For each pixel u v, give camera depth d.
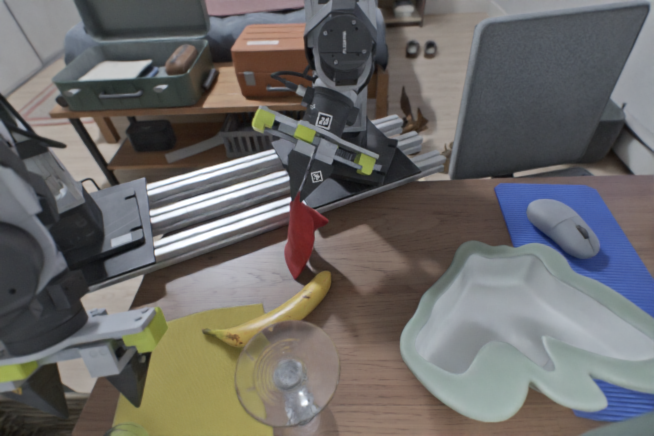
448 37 3.076
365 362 0.417
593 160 1.773
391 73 2.634
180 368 0.420
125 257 0.497
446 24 3.300
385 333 0.441
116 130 2.128
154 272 0.522
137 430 0.346
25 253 0.199
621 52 0.867
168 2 1.581
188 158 1.707
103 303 1.358
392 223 0.570
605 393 0.379
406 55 2.804
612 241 0.520
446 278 0.423
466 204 0.592
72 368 1.187
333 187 0.581
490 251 0.446
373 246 0.538
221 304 0.480
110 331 0.273
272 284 0.499
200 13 1.610
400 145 0.667
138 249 0.506
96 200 0.570
